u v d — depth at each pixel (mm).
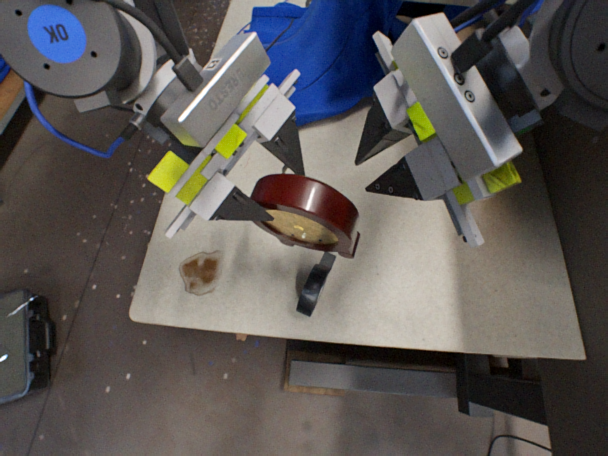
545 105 189
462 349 491
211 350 1176
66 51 146
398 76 236
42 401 1091
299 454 1043
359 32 589
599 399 455
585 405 479
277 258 550
